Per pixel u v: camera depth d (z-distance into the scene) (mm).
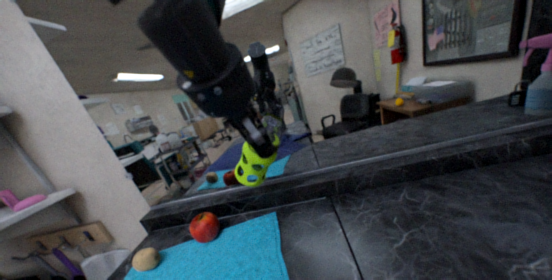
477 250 229
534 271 195
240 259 324
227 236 391
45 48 415
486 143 354
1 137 497
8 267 762
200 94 158
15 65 437
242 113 192
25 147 524
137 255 357
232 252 345
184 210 481
